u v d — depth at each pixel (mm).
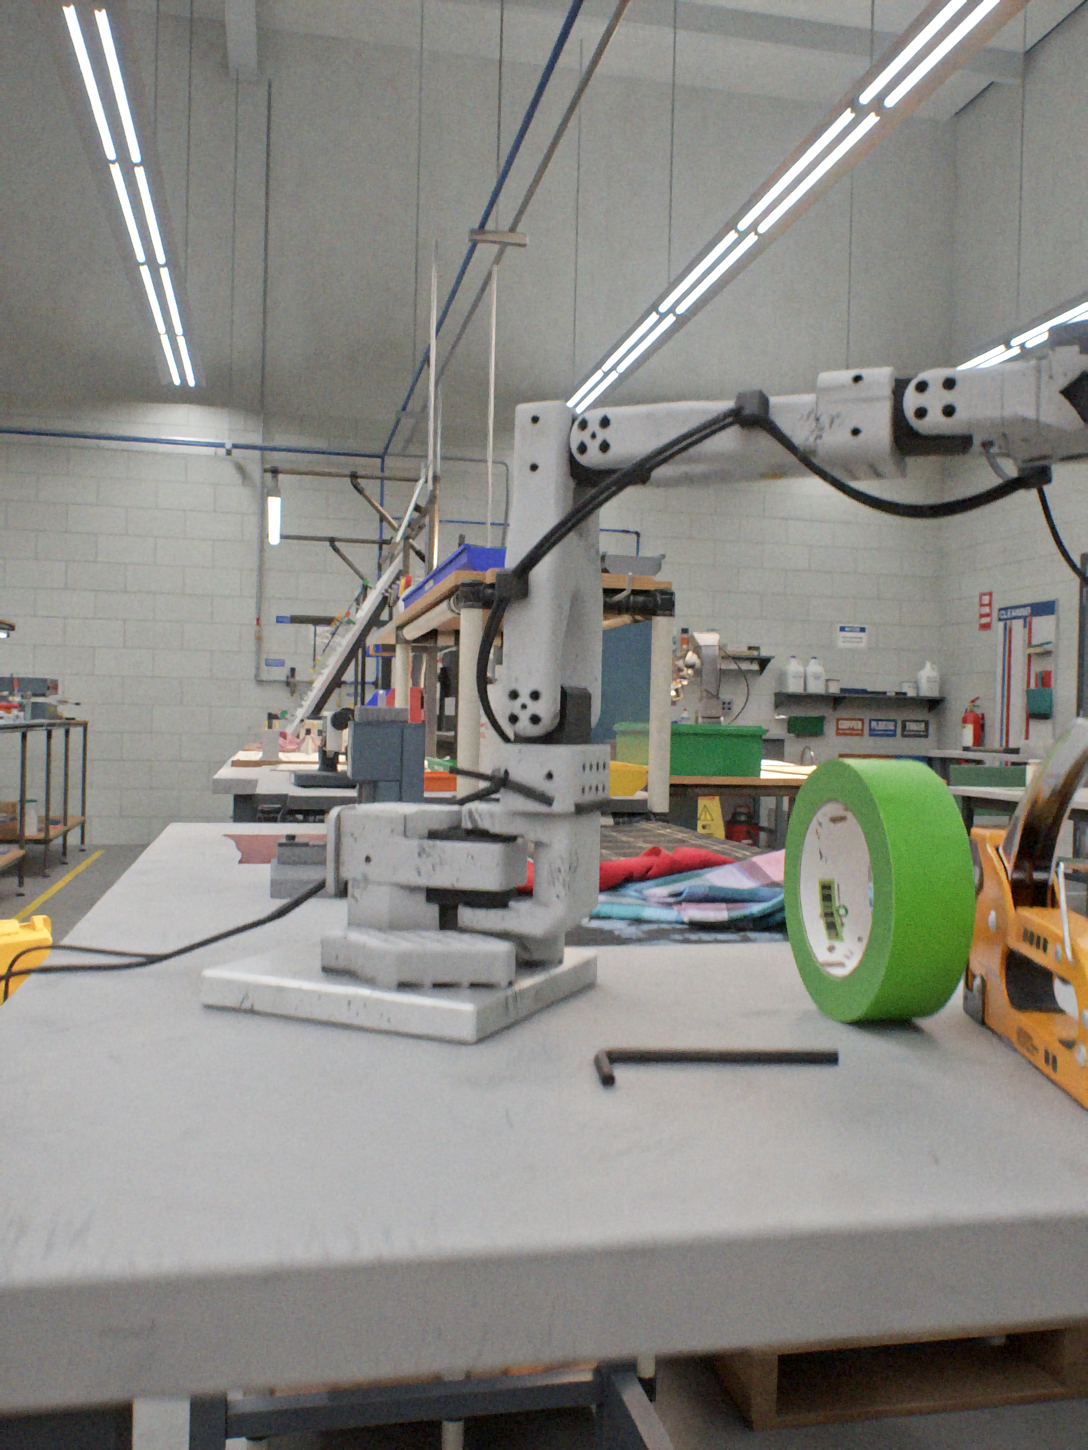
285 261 9254
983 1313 335
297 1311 297
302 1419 1419
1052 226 9053
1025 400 450
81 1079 436
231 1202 330
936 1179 359
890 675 10228
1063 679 8681
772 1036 519
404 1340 302
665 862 891
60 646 8876
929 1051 501
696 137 9913
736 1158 373
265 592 9171
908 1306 330
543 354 9671
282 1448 1659
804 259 10116
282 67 9234
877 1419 1762
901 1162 373
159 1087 429
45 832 7169
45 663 8856
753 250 6093
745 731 3066
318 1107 411
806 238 10118
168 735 9038
